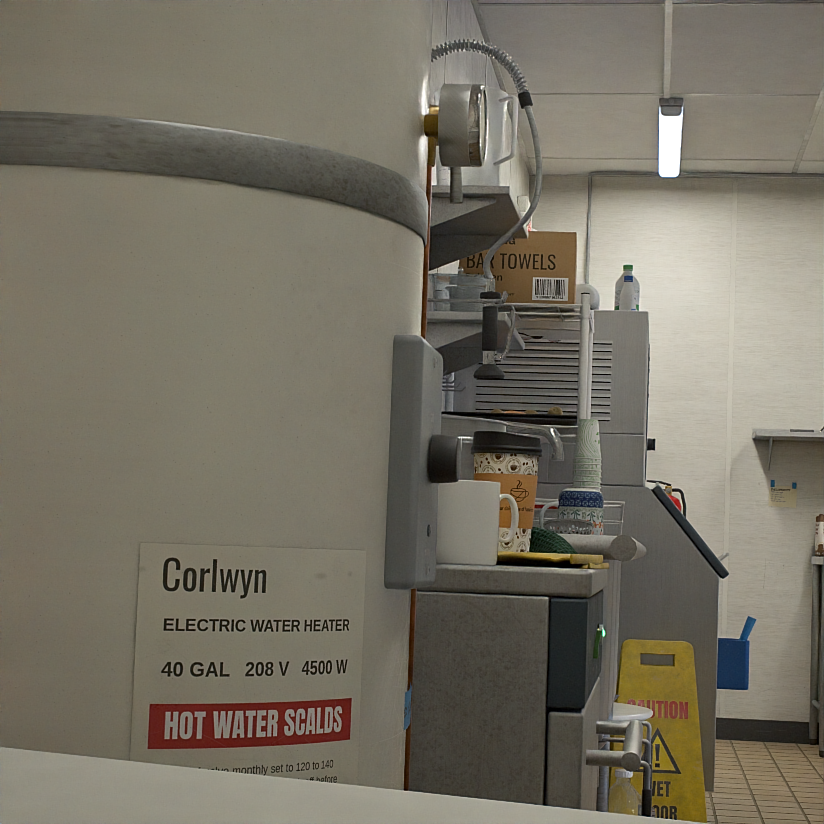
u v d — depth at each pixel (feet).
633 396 18.703
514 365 18.892
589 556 6.839
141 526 3.545
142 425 3.558
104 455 3.535
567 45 21.930
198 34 3.643
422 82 4.193
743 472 28.773
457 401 18.941
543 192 29.547
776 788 22.672
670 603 18.490
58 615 3.500
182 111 3.621
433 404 4.206
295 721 3.699
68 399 3.531
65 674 3.494
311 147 3.769
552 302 17.467
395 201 3.998
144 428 3.558
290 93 3.743
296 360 3.733
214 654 3.590
